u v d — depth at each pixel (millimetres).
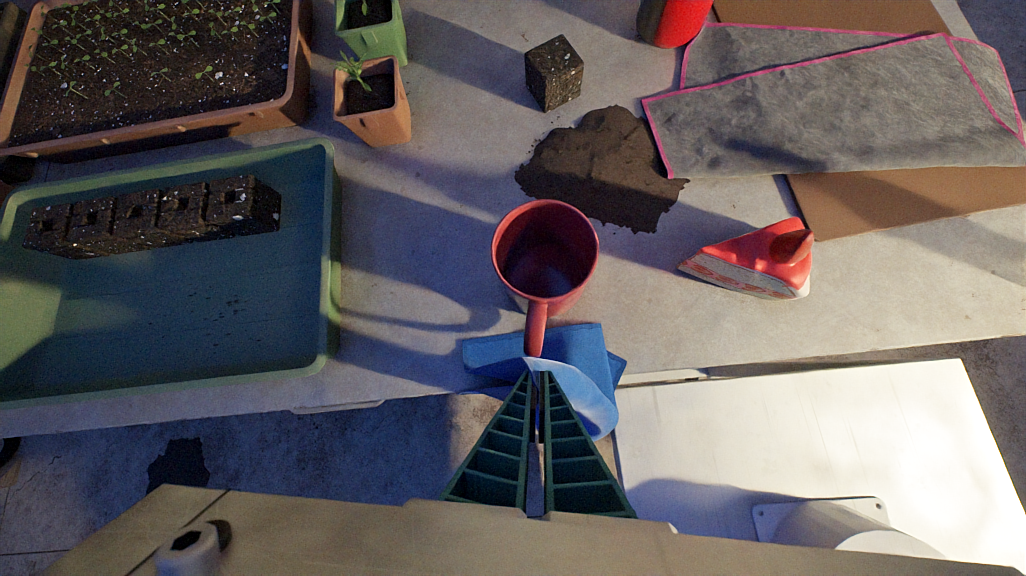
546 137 407
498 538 51
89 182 398
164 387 325
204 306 397
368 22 408
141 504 56
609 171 378
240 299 395
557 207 289
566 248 367
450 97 436
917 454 383
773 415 407
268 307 389
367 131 395
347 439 1204
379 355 366
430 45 459
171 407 377
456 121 426
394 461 1170
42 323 408
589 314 353
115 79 442
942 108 357
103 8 477
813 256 344
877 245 340
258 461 1218
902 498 375
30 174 477
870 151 350
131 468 1260
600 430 301
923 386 398
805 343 326
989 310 316
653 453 411
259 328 384
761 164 360
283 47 425
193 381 323
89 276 424
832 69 380
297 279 393
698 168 367
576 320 353
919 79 367
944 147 339
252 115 414
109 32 464
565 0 453
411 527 53
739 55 399
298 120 439
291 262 399
